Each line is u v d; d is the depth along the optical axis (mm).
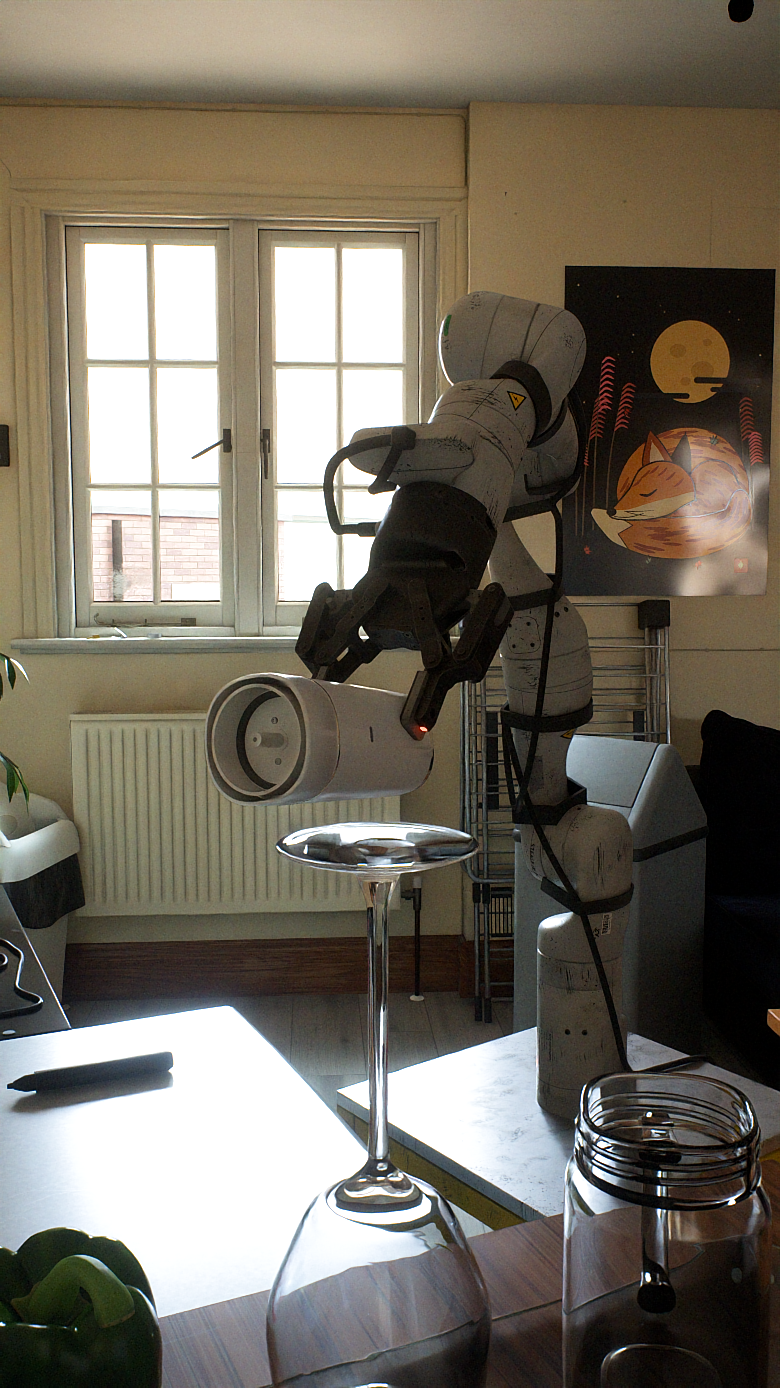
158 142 3344
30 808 3361
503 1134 1247
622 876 1276
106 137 3332
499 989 3570
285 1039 3254
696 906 3000
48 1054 1065
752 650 3541
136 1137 909
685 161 3393
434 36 2929
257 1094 984
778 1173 714
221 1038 1101
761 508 3499
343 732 643
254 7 2777
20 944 1539
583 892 1247
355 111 3373
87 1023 3370
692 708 3550
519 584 1192
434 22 2854
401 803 3576
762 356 3455
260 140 3363
